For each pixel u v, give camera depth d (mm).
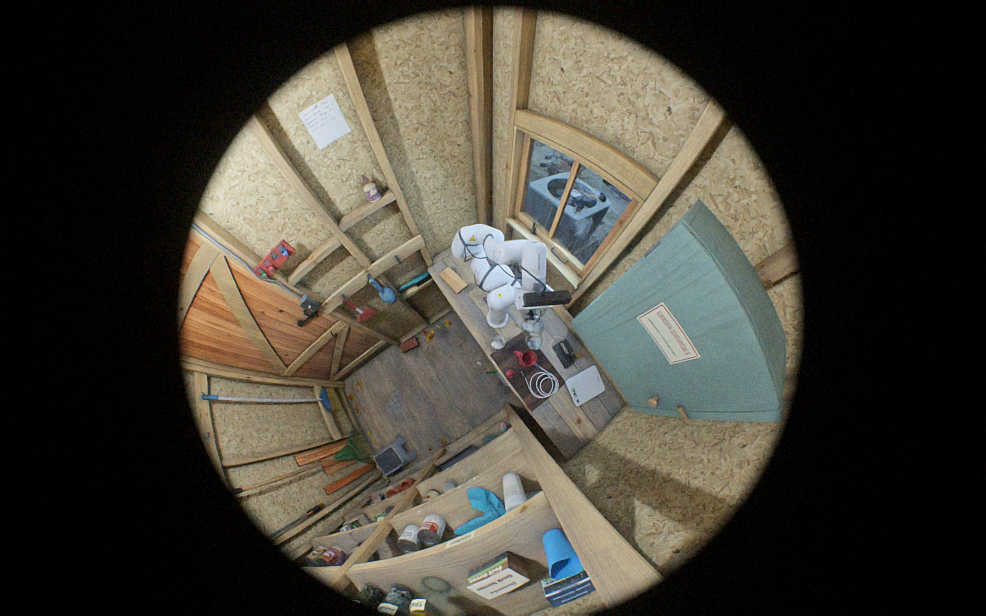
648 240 458
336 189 515
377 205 657
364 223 734
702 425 369
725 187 171
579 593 125
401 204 732
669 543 141
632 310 374
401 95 358
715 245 174
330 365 1398
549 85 322
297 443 831
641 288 322
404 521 465
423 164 675
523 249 523
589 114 326
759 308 137
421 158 643
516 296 593
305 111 208
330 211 567
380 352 1890
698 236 176
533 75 319
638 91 178
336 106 264
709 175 190
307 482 682
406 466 1499
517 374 1008
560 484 298
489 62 338
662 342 330
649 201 342
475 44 244
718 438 273
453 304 1145
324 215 521
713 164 165
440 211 978
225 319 405
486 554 223
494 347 954
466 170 833
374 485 1229
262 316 605
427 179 756
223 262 289
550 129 417
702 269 185
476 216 1189
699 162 192
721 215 217
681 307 252
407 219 823
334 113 280
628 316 395
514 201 886
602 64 173
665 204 342
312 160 360
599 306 475
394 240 941
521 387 985
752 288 151
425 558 214
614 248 541
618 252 536
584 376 981
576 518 188
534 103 414
